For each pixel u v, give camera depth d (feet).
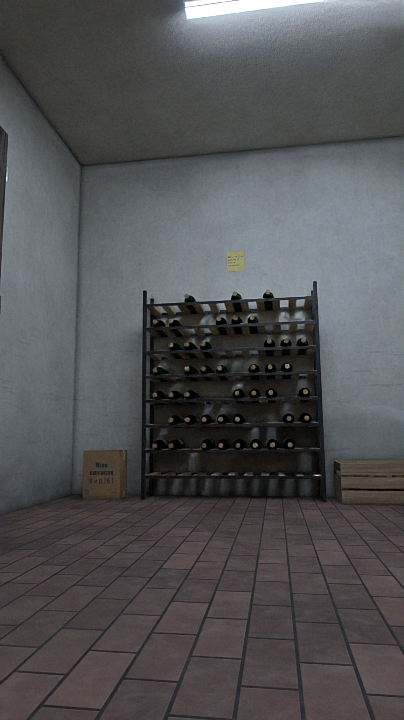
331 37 8.796
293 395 11.247
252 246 11.905
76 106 10.573
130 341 12.021
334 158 11.915
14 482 9.155
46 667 2.908
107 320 12.190
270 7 8.167
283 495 10.964
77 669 2.880
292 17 8.367
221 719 2.359
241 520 7.880
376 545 6.019
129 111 10.752
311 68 9.537
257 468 11.133
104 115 10.878
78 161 12.687
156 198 12.466
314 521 7.727
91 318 12.261
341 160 11.881
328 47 9.023
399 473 9.505
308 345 10.481
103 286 12.337
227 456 11.272
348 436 10.938
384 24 8.526
